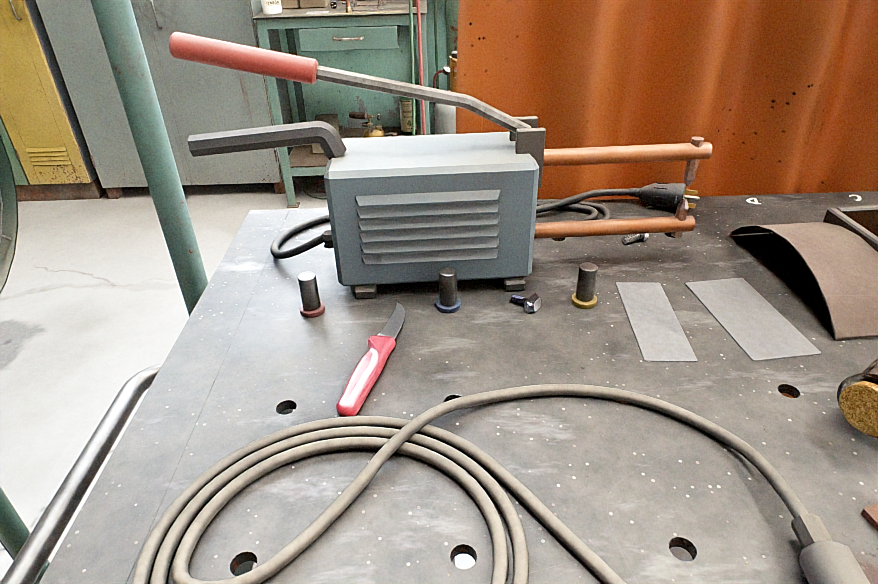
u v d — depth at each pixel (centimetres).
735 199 87.0
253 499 45.0
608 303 65.5
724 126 94.6
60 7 251.4
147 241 262.8
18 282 236.2
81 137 288.0
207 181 295.1
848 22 86.3
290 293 68.8
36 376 188.0
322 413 52.4
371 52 306.1
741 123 93.6
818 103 87.2
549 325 62.4
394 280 66.8
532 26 86.1
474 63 85.8
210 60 57.4
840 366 55.9
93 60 263.1
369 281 66.7
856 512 42.8
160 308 218.4
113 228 274.4
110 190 299.7
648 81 90.0
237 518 43.6
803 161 91.6
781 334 60.0
